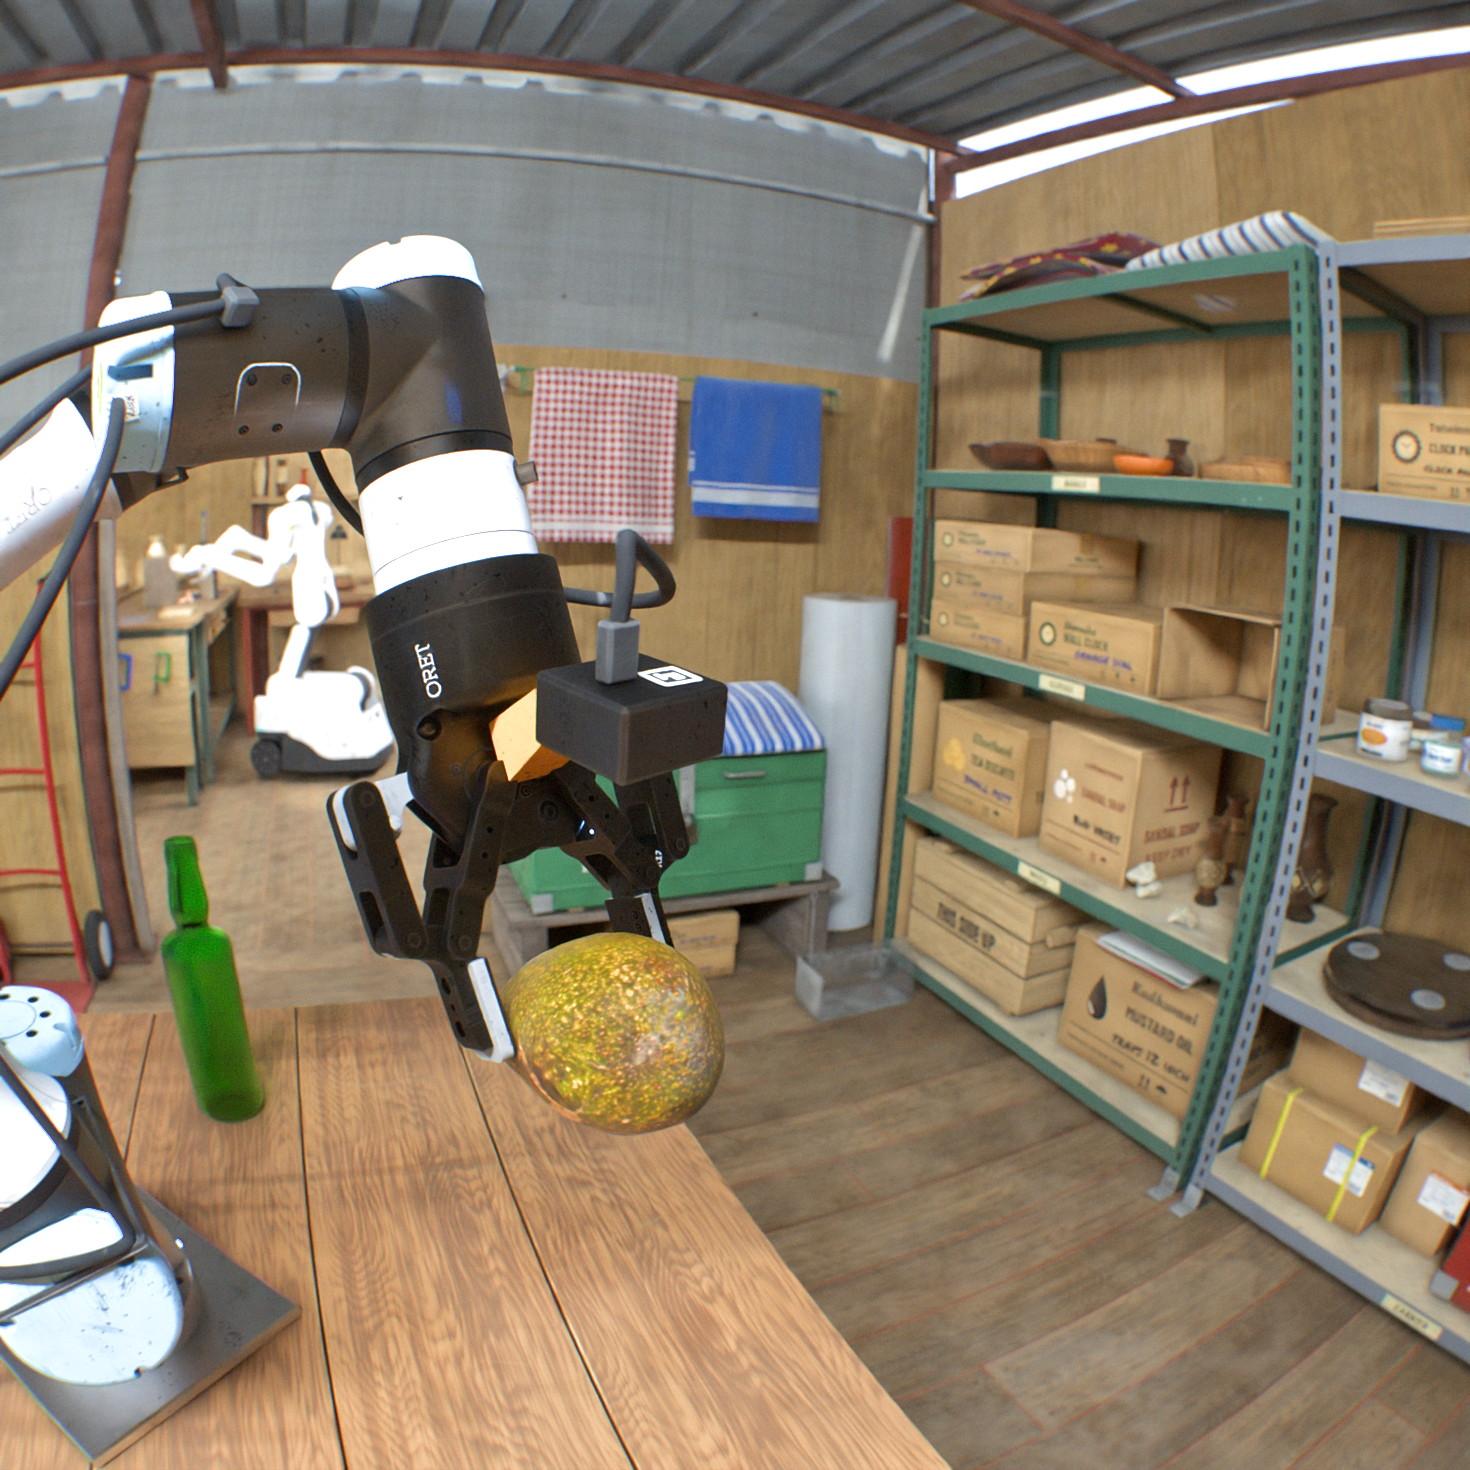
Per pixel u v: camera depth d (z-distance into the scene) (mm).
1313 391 1345
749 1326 490
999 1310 1370
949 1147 1869
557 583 343
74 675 2182
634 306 2671
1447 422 1176
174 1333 272
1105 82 2120
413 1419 383
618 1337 473
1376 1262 1208
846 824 2909
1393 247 1126
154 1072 659
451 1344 448
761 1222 1627
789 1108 2018
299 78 2077
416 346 317
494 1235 554
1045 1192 1697
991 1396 1169
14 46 1419
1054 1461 1017
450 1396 406
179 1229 476
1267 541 1947
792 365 2915
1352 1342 1127
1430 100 1291
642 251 2642
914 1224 1621
